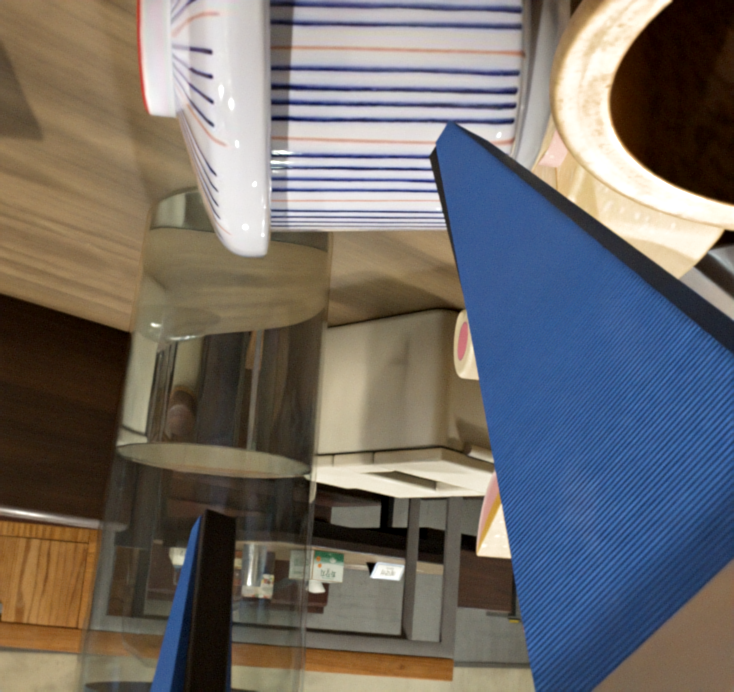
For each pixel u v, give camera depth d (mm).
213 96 187
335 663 1531
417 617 4687
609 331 60
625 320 58
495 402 70
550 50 201
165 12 209
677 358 52
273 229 228
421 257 499
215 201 206
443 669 1544
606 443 55
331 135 198
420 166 205
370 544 2994
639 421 53
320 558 2865
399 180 208
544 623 53
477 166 95
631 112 176
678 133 188
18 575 1513
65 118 381
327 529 2869
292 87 191
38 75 350
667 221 316
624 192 187
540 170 349
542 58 200
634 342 57
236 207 203
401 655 1546
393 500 3962
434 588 4803
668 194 188
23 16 314
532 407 65
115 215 475
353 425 593
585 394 59
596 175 181
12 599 1503
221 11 181
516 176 84
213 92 187
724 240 425
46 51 334
